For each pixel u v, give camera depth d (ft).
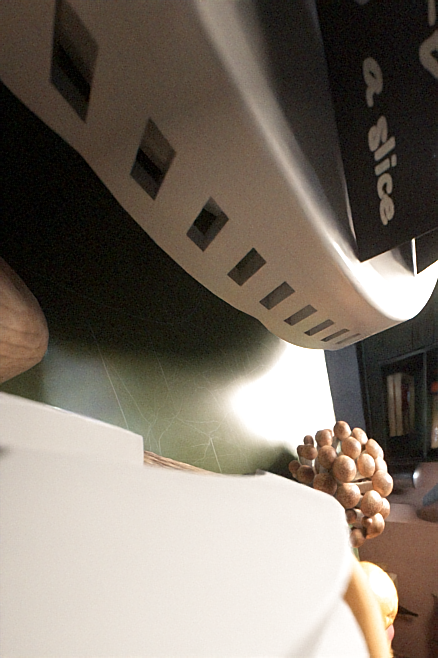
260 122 0.188
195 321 0.472
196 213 0.246
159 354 0.434
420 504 6.247
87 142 0.210
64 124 0.203
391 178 0.268
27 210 0.304
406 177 0.267
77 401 0.363
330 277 0.305
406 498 6.938
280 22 0.192
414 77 0.229
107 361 0.382
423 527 5.030
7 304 0.247
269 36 0.187
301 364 0.711
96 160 0.220
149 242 0.401
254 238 0.263
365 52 0.223
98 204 0.350
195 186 0.226
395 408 5.826
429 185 0.270
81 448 0.174
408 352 4.782
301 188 0.226
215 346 0.509
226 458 0.566
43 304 0.324
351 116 0.244
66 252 0.333
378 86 0.233
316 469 0.776
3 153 0.285
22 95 0.193
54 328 0.335
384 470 0.697
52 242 0.323
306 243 0.264
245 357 0.567
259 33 0.181
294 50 0.204
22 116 0.291
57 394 0.346
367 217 0.287
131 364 0.406
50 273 0.325
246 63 0.173
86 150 0.215
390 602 0.912
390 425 5.968
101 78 0.177
